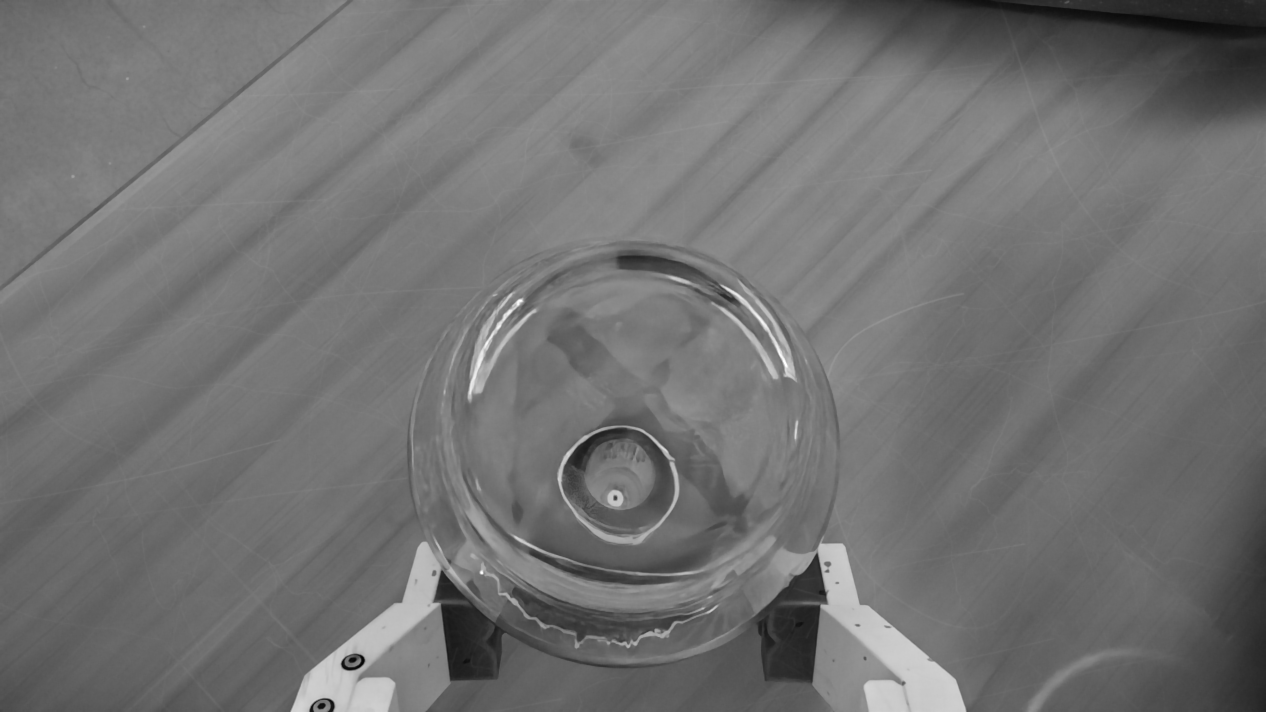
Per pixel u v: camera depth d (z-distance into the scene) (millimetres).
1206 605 293
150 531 286
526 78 323
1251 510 300
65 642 278
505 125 319
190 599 282
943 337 309
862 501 296
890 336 308
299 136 316
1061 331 311
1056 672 287
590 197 315
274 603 283
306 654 280
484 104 321
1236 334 313
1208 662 289
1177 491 300
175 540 286
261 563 285
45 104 1127
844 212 317
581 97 323
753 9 333
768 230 315
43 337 298
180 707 275
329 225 309
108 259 304
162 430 293
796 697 282
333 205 311
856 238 315
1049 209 320
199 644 279
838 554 183
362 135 317
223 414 294
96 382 295
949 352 308
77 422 292
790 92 326
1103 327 311
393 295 305
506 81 323
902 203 319
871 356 306
